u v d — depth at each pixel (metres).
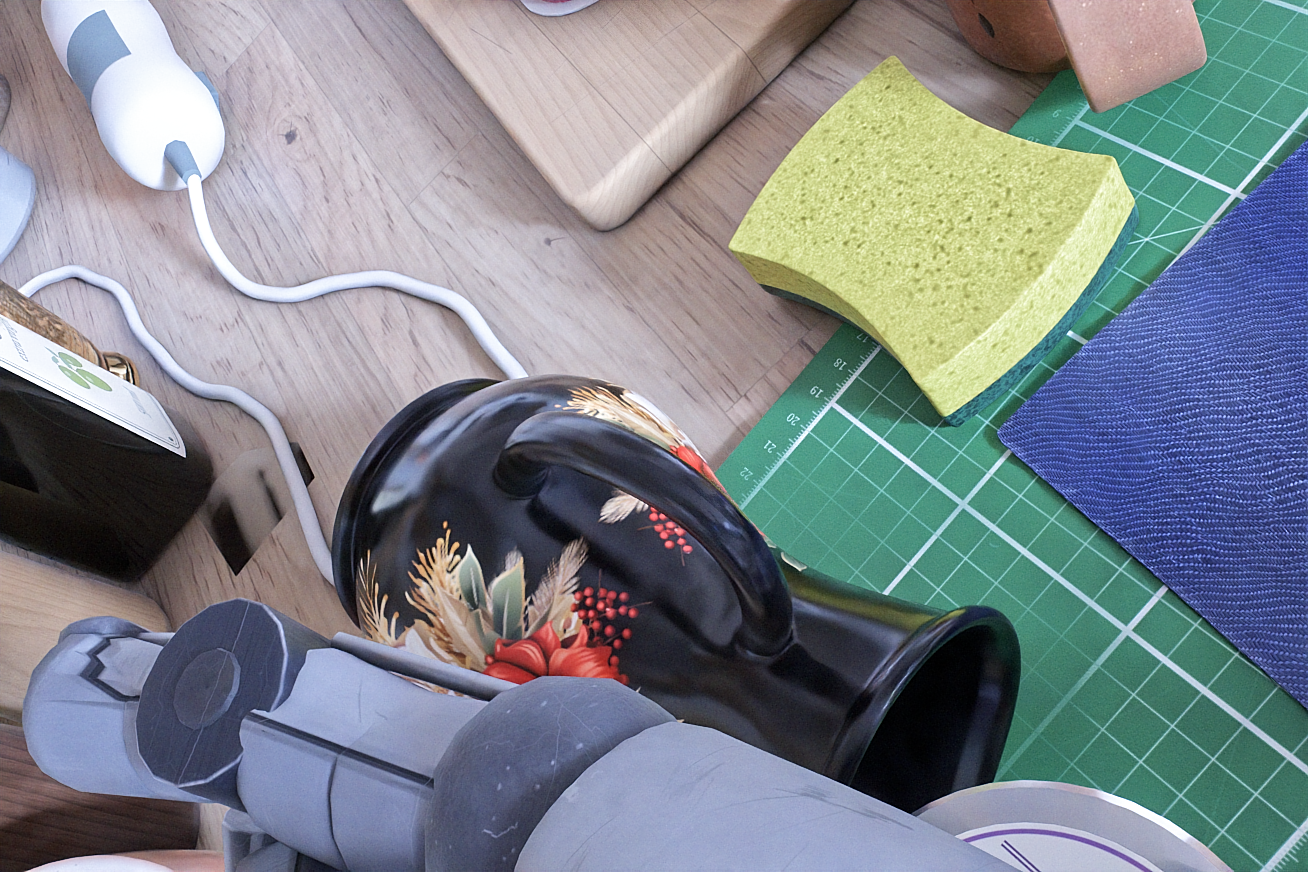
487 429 0.270
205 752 0.104
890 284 0.312
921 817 0.190
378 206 0.499
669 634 0.250
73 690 0.116
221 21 0.641
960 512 0.308
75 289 0.607
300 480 0.449
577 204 0.407
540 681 0.095
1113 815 0.176
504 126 0.444
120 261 0.594
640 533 0.262
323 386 0.470
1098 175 0.293
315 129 0.548
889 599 0.246
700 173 0.408
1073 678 0.277
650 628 0.252
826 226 0.331
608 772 0.083
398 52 0.538
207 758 0.104
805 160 0.345
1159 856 0.171
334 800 0.096
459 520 0.263
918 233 0.314
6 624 0.402
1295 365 0.275
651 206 0.415
